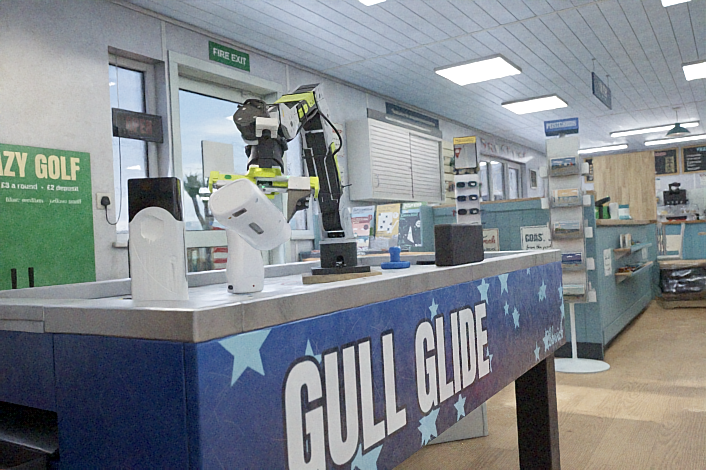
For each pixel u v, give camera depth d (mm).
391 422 916
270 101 4585
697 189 10774
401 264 1857
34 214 2920
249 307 663
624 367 3593
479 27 4189
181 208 925
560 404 2900
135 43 3491
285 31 4063
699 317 5346
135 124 3481
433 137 6391
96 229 3215
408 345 976
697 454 2180
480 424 2494
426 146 6311
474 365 1214
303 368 739
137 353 645
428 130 6284
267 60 4497
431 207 4453
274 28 3996
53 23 3068
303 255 4647
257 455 661
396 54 4699
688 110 7672
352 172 5348
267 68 4492
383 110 5983
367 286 877
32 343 762
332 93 5220
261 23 3900
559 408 2835
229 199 856
